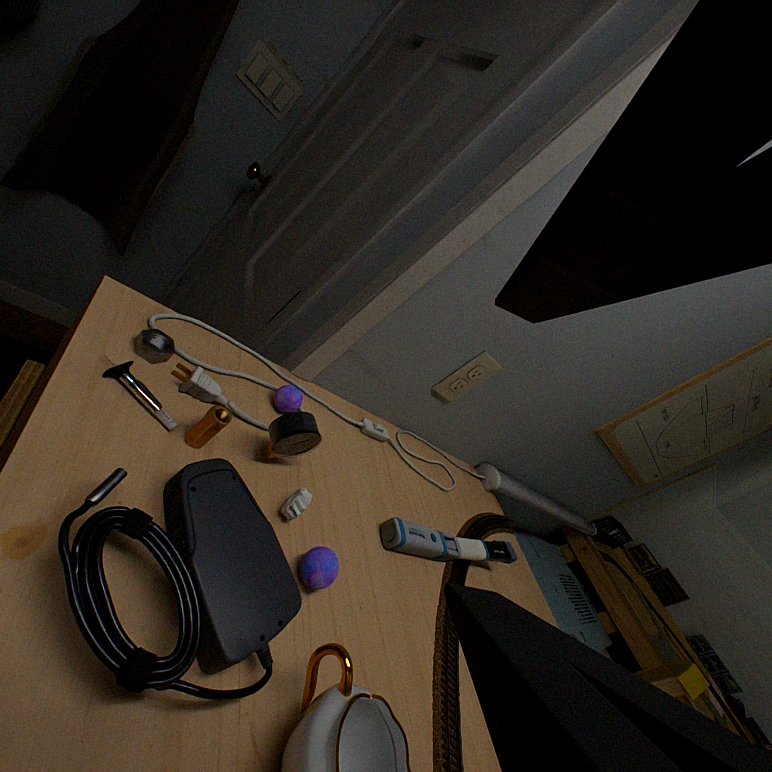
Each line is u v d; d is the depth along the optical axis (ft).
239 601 0.816
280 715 0.828
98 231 4.025
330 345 1.646
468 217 1.341
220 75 3.324
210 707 0.739
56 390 0.875
